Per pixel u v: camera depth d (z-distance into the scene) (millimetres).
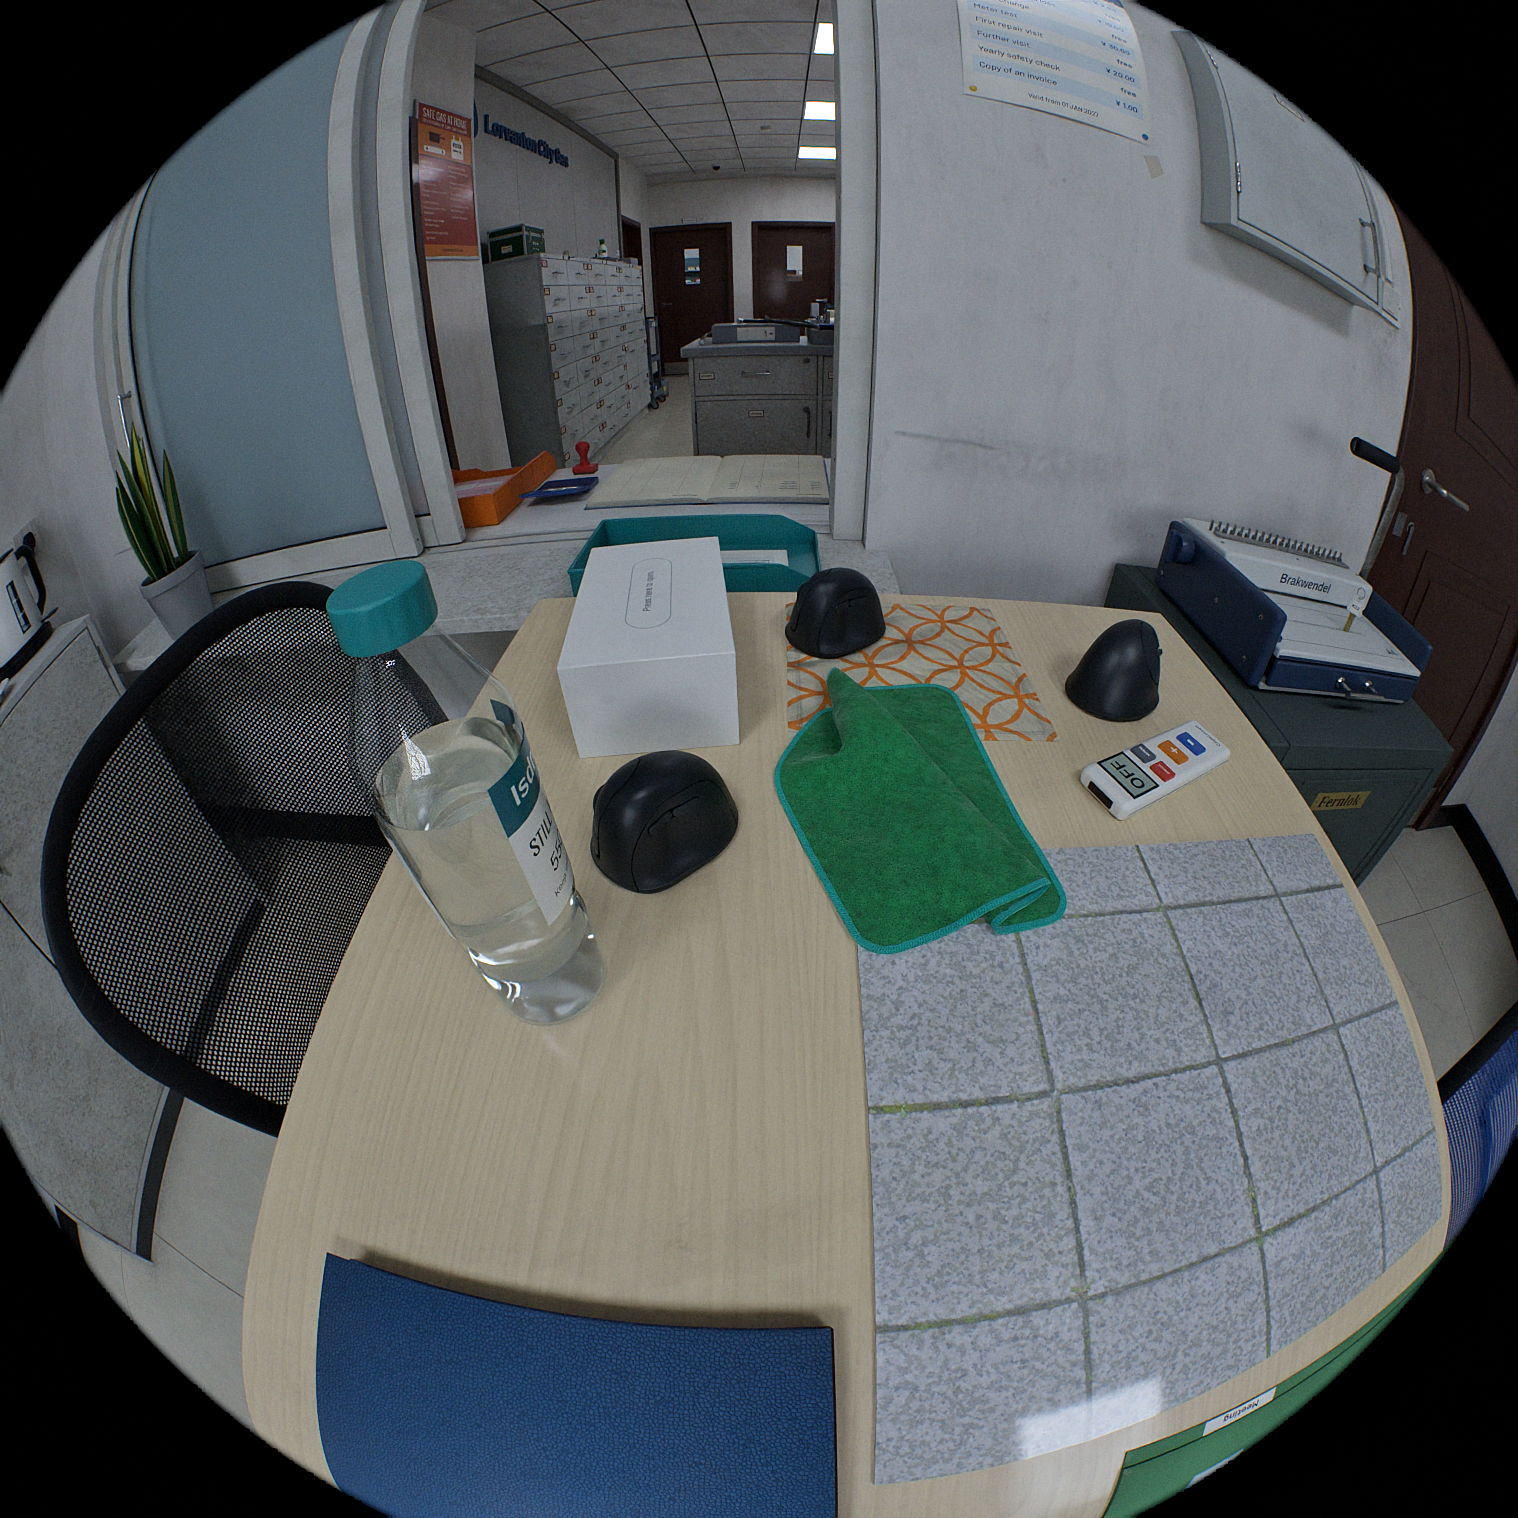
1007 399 684
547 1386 141
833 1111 254
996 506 787
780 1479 114
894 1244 204
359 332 638
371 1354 134
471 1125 243
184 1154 684
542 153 2647
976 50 351
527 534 927
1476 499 570
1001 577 860
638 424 4677
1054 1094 248
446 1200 213
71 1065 484
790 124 3447
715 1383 148
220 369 630
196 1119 751
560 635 569
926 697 480
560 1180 227
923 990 297
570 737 455
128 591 836
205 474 753
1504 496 521
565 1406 135
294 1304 152
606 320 3503
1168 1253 178
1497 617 721
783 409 2219
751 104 2927
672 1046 280
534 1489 99
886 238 558
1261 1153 202
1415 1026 224
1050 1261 188
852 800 399
